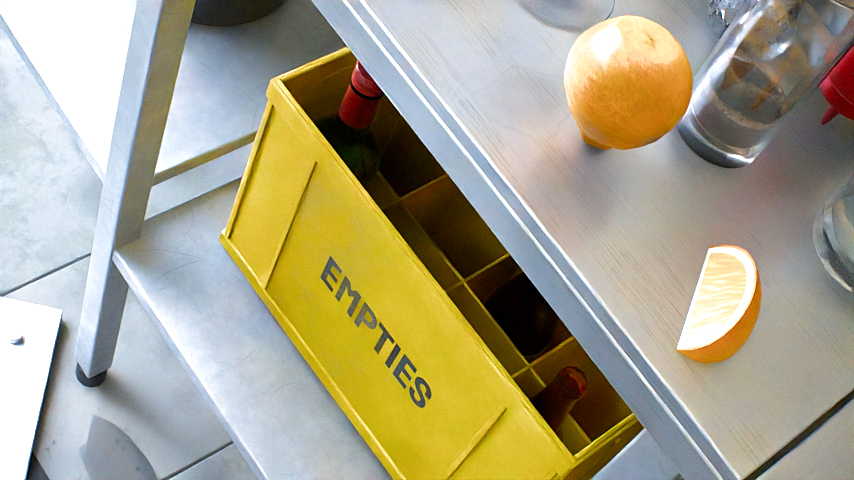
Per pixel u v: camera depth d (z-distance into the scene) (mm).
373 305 1138
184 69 1382
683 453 694
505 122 745
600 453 1104
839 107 783
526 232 727
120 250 1293
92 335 1443
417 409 1154
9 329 1530
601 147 745
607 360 715
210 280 1306
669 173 763
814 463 686
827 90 786
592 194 736
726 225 755
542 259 725
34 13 1362
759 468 1571
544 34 791
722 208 761
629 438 1190
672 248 734
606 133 707
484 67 762
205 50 1403
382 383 1183
